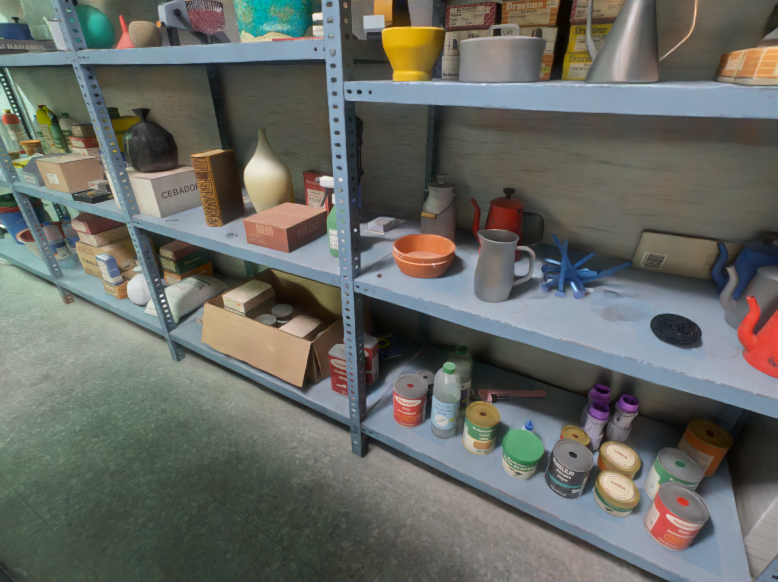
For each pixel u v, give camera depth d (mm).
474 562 1051
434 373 1356
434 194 1117
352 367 1277
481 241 869
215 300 1598
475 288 919
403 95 739
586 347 765
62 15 1151
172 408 1534
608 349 753
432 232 1152
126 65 1854
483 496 1214
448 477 1271
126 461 1326
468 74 713
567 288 965
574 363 1357
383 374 1467
